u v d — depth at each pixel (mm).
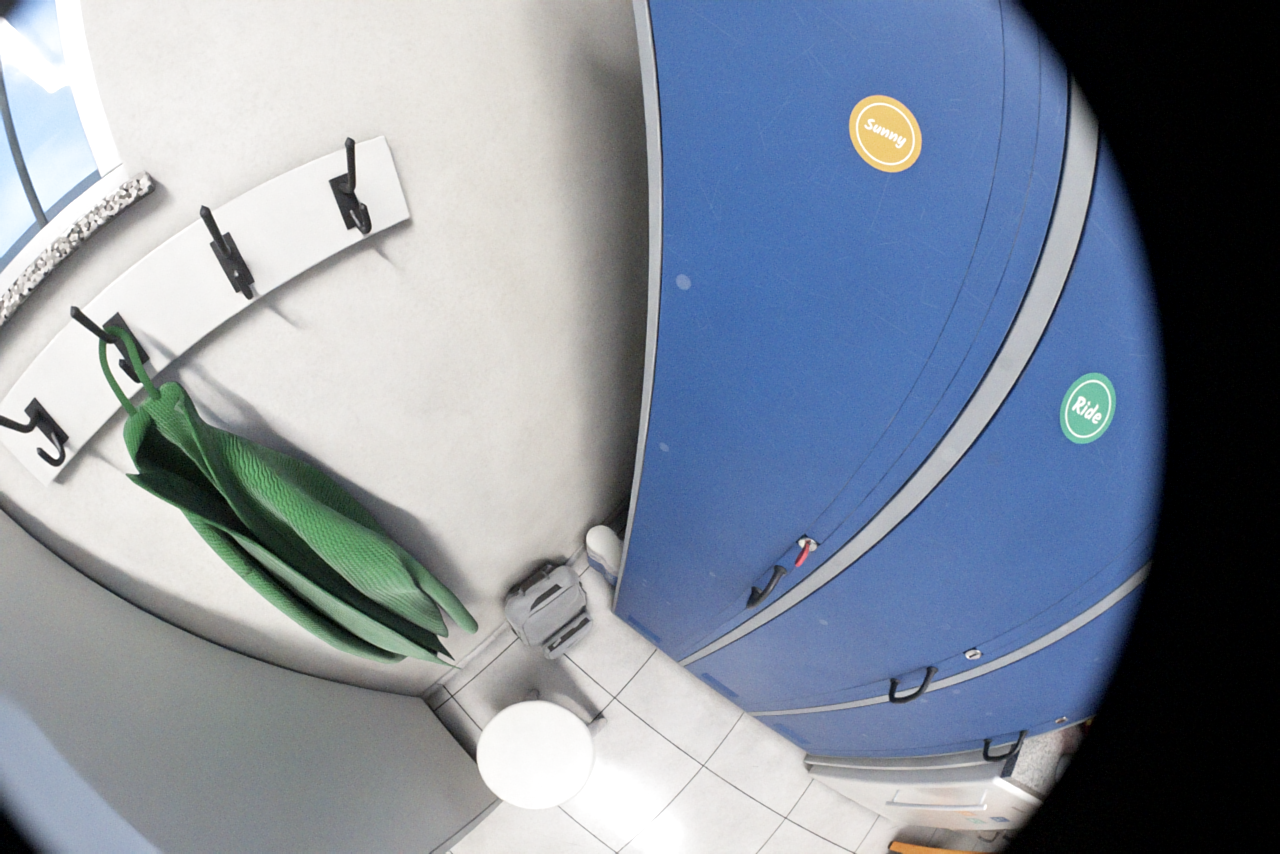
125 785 88
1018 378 91
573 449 936
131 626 255
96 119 113
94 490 230
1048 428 73
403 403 509
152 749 153
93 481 227
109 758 96
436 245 430
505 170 438
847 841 332
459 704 1060
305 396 399
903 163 104
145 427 207
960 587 168
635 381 1020
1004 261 75
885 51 66
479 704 1053
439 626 620
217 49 151
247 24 153
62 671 112
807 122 137
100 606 222
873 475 230
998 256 78
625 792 758
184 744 199
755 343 272
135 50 94
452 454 629
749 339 274
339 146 291
